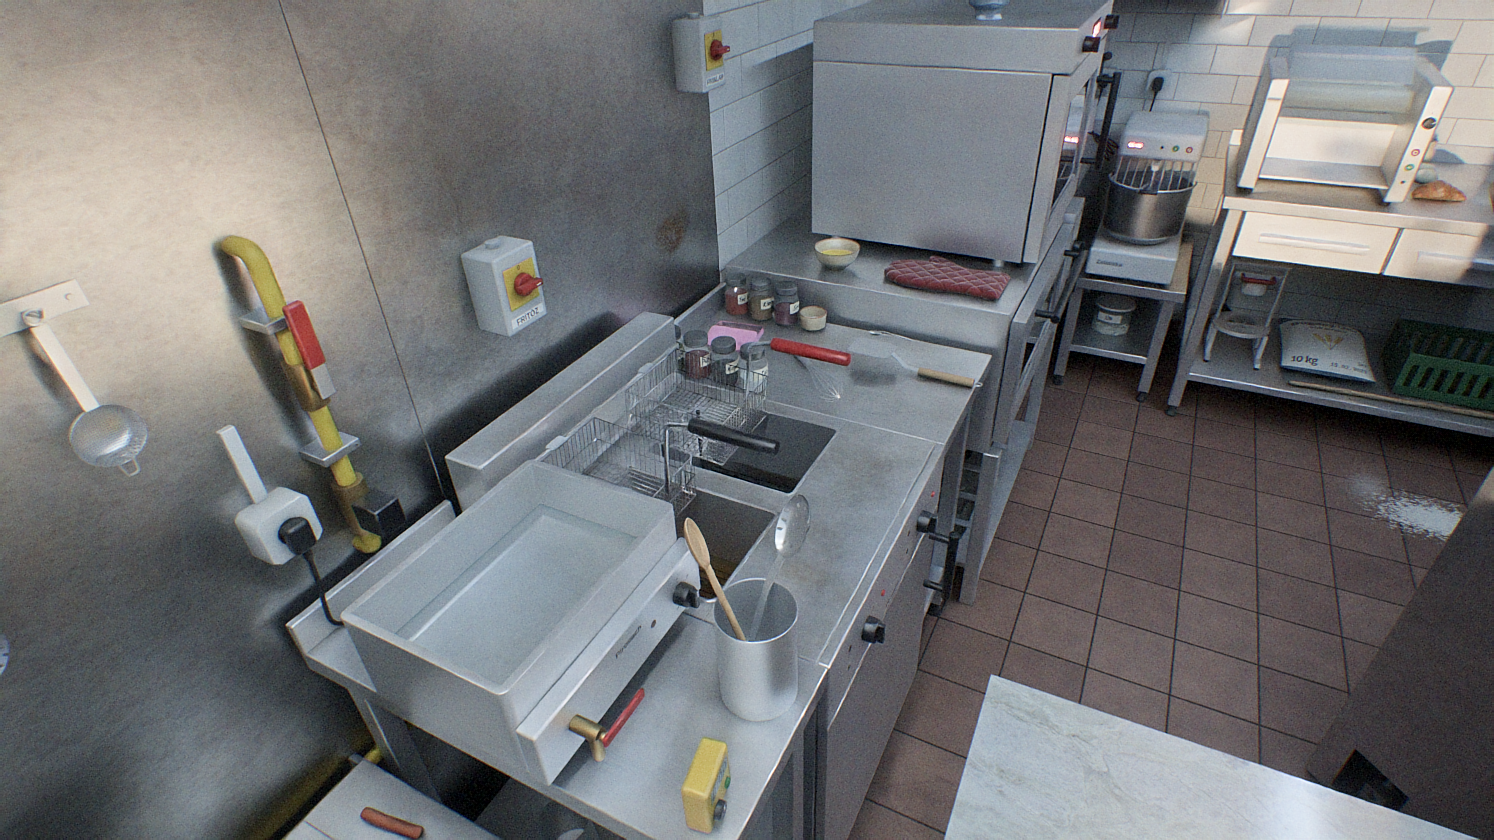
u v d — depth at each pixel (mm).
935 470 1512
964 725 1989
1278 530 2537
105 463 902
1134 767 983
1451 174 2704
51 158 794
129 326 891
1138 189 2773
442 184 1231
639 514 1151
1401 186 2408
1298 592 2316
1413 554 2428
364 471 1227
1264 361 3028
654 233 1789
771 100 2142
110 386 888
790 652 1003
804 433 1656
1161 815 932
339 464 1128
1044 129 1795
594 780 987
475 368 1388
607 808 956
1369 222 2452
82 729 947
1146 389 3142
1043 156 1803
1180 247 3221
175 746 1057
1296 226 2558
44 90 777
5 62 746
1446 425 2670
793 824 1267
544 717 904
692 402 1683
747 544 1480
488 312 1339
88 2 791
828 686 1144
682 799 899
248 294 1002
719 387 1763
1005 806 947
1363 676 1653
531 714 908
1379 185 2435
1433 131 2308
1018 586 2374
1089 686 2072
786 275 2019
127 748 1000
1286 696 2026
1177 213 2810
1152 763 987
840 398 1667
